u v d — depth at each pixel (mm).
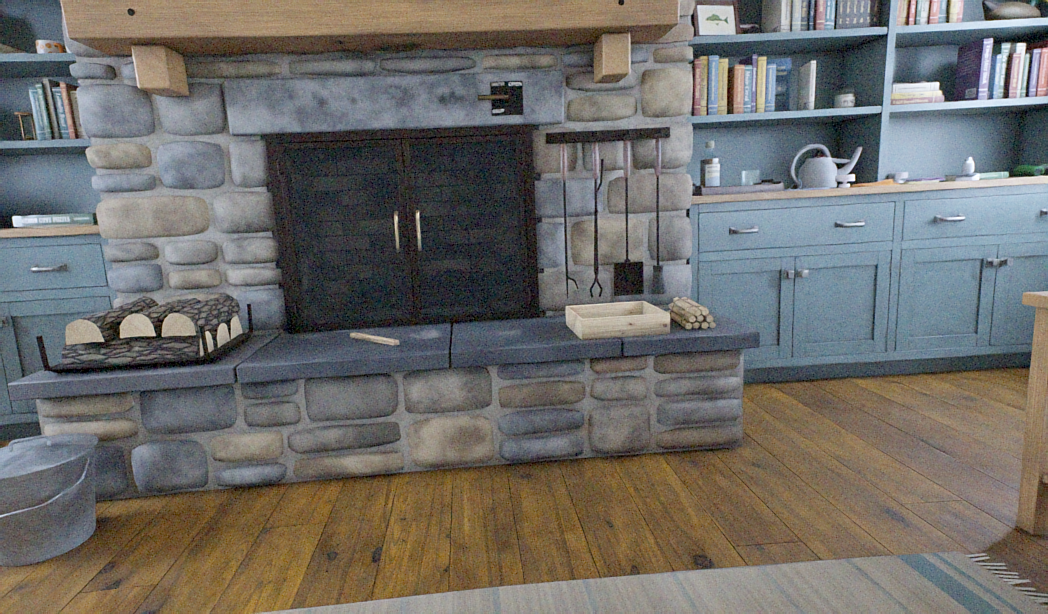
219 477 1924
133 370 1854
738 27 2617
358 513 1742
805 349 2635
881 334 2648
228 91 2132
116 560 1589
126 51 2045
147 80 1972
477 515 1695
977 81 2639
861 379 2707
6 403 2418
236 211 2205
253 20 1910
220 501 1867
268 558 1549
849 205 2541
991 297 2656
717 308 2582
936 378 2682
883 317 2635
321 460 1949
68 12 1871
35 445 1672
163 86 1979
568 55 2207
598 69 2137
